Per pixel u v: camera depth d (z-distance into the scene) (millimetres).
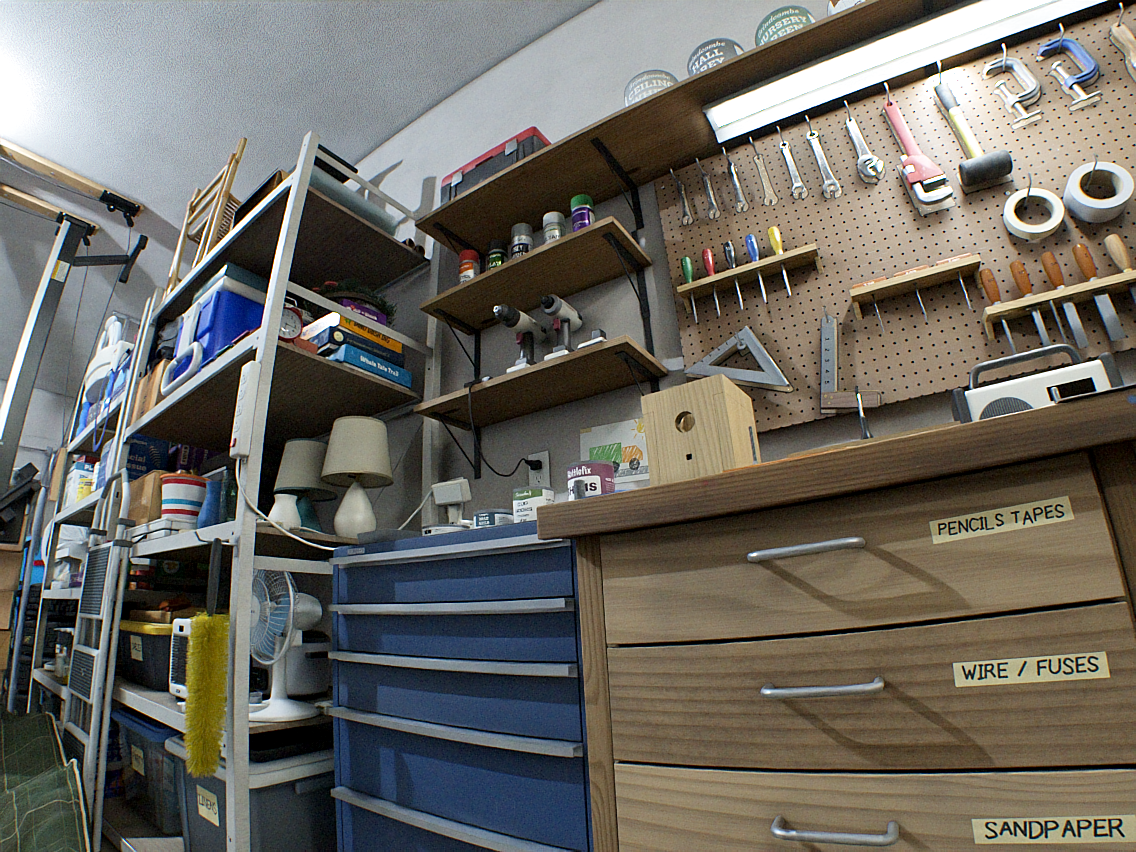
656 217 1517
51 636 2492
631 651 611
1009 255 944
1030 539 419
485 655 877
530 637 838
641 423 1392
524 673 798
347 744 1014
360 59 2094
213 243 1867
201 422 1847
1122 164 843
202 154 2456
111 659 1402
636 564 635
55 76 1861
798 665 509
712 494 574
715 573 581
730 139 1391
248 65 2025
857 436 1094
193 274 1807
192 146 2393
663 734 565
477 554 935
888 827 416
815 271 1177
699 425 804
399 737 940
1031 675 393
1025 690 393
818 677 495
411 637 978
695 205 1399
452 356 1849
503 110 2072
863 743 455
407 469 1844
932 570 461
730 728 528
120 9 1666
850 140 1189
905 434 524
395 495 1849
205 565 2291
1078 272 864
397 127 2497
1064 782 358
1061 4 909
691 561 599
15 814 994
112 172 2444
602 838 586
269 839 1045
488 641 880
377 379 1639
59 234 1792
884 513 498
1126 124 847
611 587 645
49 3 1572
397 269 1976
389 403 1806
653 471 835
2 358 4158
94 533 1726
